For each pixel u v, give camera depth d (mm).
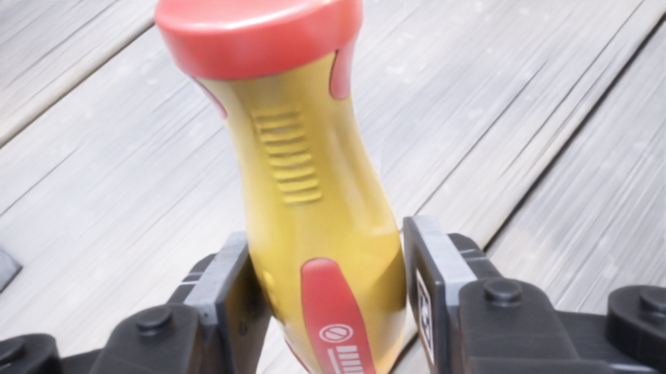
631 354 52
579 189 201
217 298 70
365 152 73
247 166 66
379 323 87
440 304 69
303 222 69
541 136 212
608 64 226
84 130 219
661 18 264
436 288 68
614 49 229
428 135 213
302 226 69
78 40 240
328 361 92
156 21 52
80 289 190
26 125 225
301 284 76
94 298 189
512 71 226
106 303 188
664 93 219
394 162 209
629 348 53
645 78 222
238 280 79
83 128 220
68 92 232
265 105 55
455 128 214
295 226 69
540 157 208
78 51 237
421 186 204
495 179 204
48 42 240
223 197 204
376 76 226
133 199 205
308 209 68
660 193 200
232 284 75
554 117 215
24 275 193
